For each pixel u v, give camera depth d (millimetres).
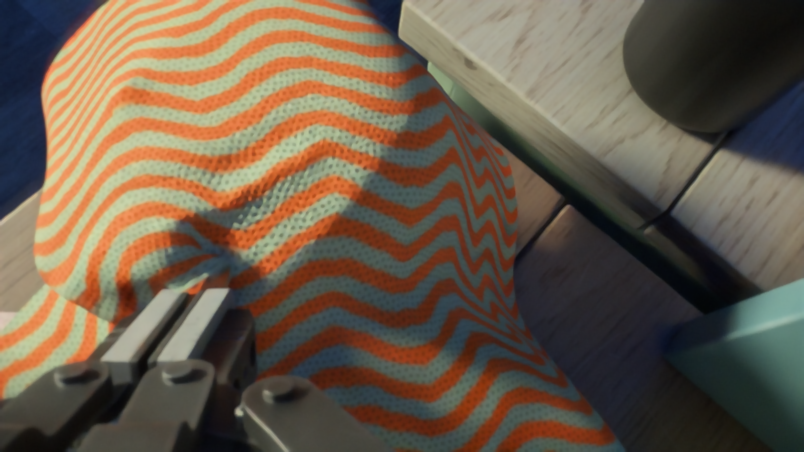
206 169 157
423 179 171
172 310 138
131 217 151
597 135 292
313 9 185
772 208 288
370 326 166
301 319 161
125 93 168
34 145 1168
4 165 1150
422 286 178
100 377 110
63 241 160
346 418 98
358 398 162
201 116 165
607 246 274
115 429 87
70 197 166
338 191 160
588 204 342
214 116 165
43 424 97
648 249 333
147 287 152
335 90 171
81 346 170
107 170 163
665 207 284
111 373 118
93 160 167
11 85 1202
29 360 173
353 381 162
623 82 303
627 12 317
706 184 289
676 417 253
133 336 127
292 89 170
